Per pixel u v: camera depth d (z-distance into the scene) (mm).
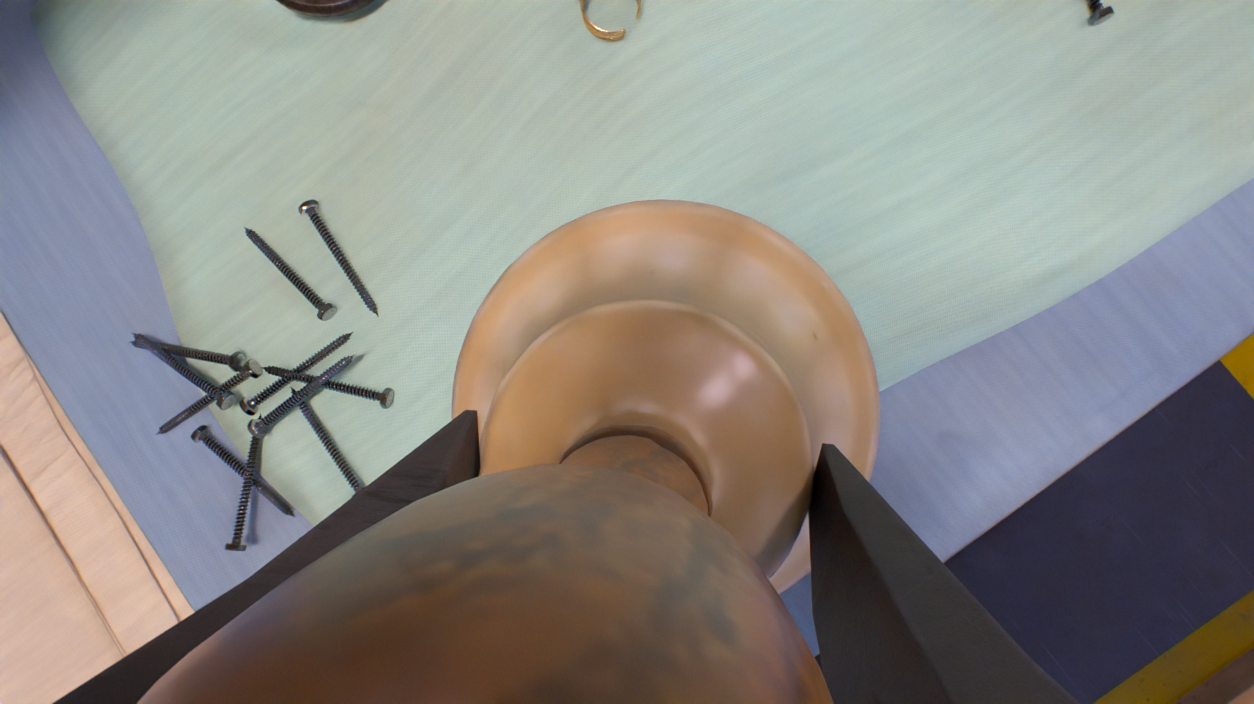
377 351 263
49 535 275
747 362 100
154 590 270
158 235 277
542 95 258
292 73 272
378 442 262
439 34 264
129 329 278
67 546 277
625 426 82
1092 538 808
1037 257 233
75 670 272
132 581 272
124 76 282
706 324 101
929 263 238
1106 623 803
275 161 271
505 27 261
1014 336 234
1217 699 209
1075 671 806
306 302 268
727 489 96
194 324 274
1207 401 796
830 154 243
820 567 99
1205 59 228
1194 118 228
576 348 101
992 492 233
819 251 243
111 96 282
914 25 241
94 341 280
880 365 239
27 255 286
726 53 249
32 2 290
